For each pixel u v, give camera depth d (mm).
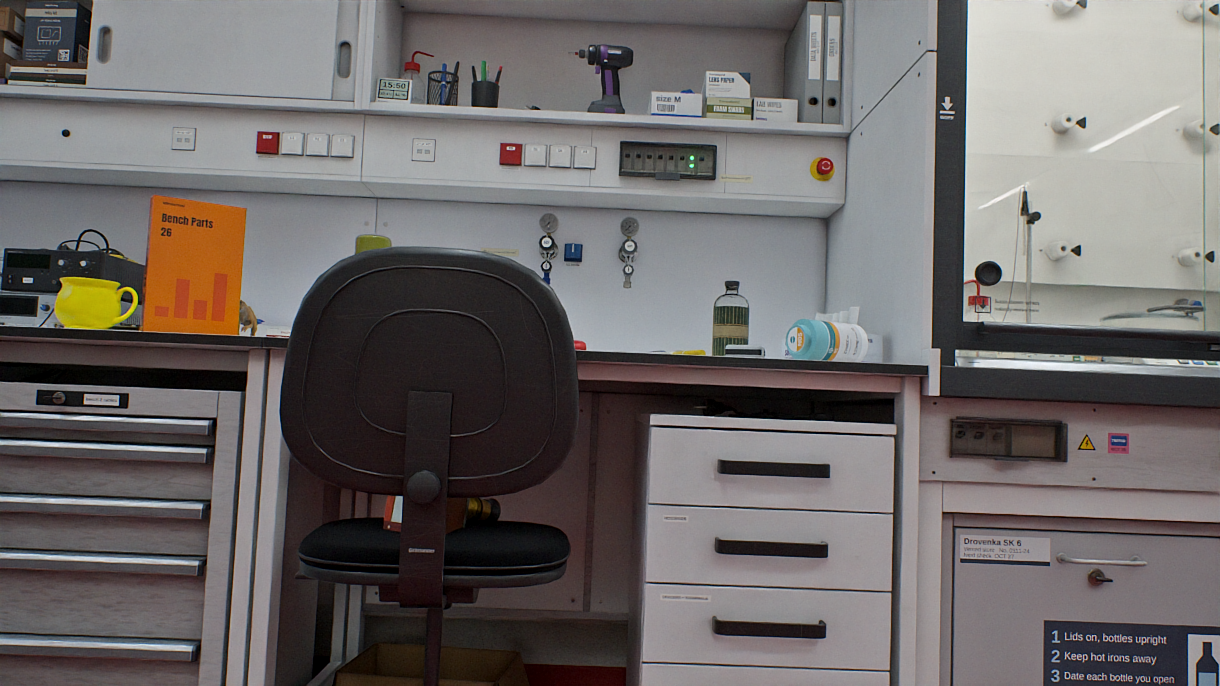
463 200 2462
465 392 1414
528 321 1422
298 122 2302
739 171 2319
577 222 2482
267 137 2288
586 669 2516
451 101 2382
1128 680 1737
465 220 2476
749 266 2485
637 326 2467
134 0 2289
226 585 1663
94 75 2274
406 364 1405
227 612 1669
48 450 1665
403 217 2472
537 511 2377
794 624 1639
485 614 2353
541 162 2300
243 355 1812
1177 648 1743
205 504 1668
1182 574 1754
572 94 2603
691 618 1673
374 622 2514
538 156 2301
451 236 2472
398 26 2549
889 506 1696
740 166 2320
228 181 2355
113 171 2299
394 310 1402
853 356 1773
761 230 2493
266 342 1665
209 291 1837
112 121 2291
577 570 2369
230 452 1680
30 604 1676
